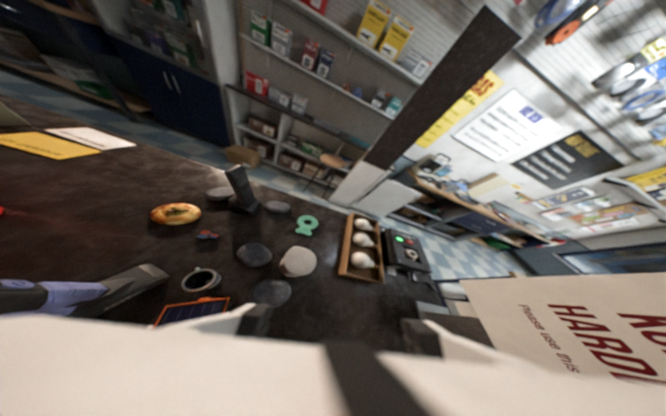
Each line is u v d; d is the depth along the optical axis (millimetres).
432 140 1558
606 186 1676
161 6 1038
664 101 1057
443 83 833
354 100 1359
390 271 432
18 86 1282
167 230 283
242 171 289
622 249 2222
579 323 184
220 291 247
